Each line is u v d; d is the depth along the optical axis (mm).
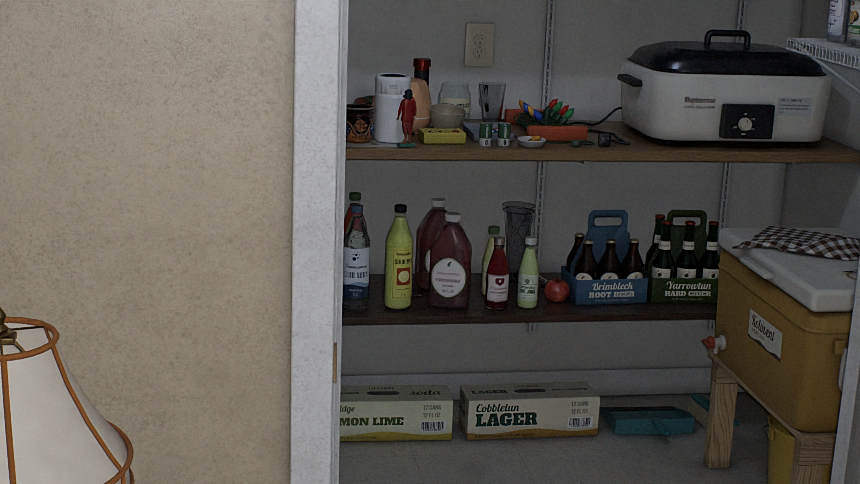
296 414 1747
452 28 3797
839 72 3715
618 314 3636
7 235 1638
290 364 1742
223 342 1720
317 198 1675
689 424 3887
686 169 4026
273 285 1710
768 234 3446
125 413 1723
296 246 1687
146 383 1717
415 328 4019
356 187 3874
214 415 1744
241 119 1648
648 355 4170
